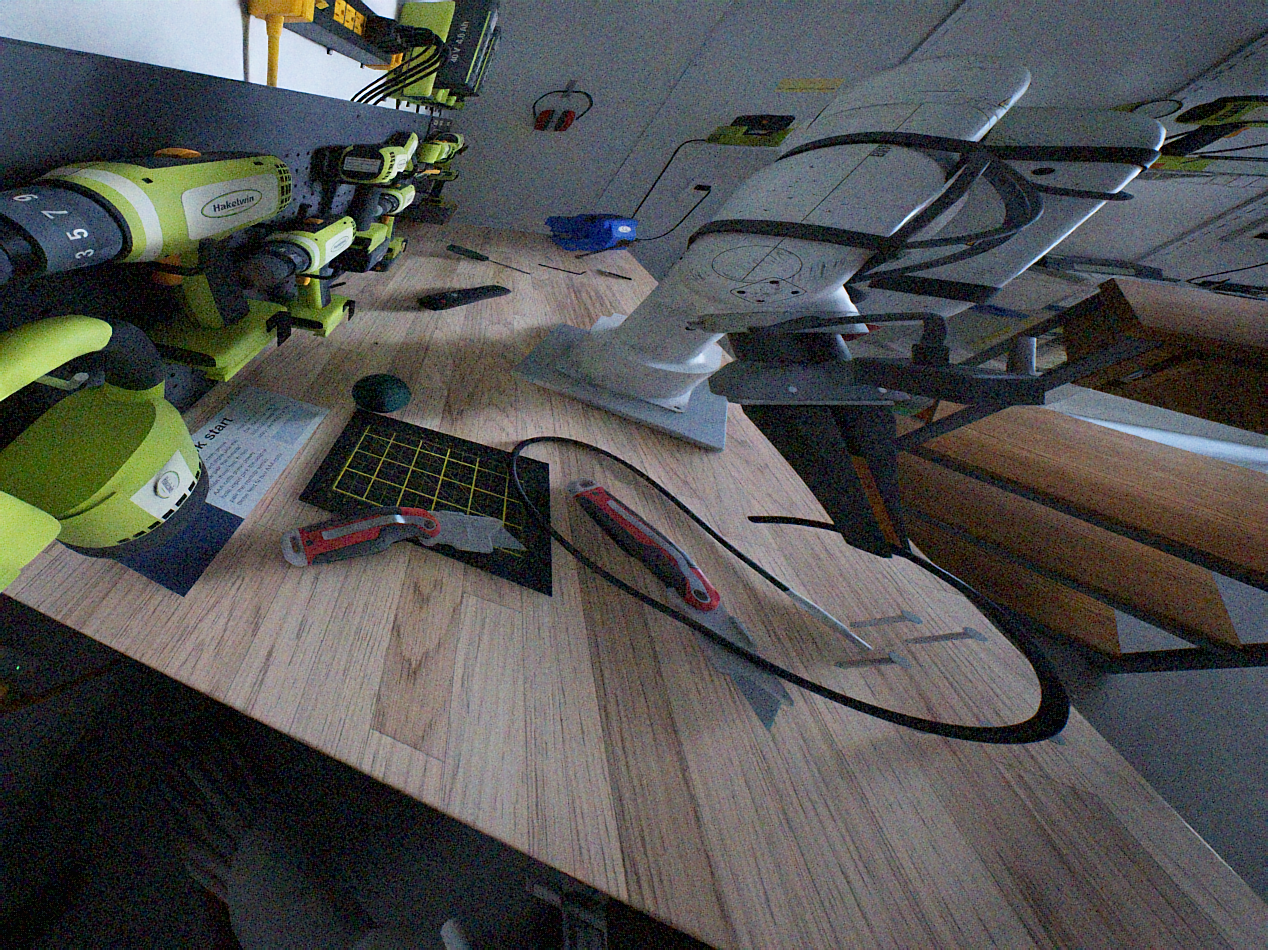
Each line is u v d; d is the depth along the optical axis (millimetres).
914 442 858
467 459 375
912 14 973
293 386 467
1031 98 996
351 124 528
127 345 183
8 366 136
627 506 324
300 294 498
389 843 538
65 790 566
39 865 509
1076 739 217
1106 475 796
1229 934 164
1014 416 962
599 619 259
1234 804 611
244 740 502
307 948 197
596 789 192
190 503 254
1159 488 771
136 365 198
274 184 250
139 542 231
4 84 160
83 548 224
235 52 337
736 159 1256
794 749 208
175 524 247
